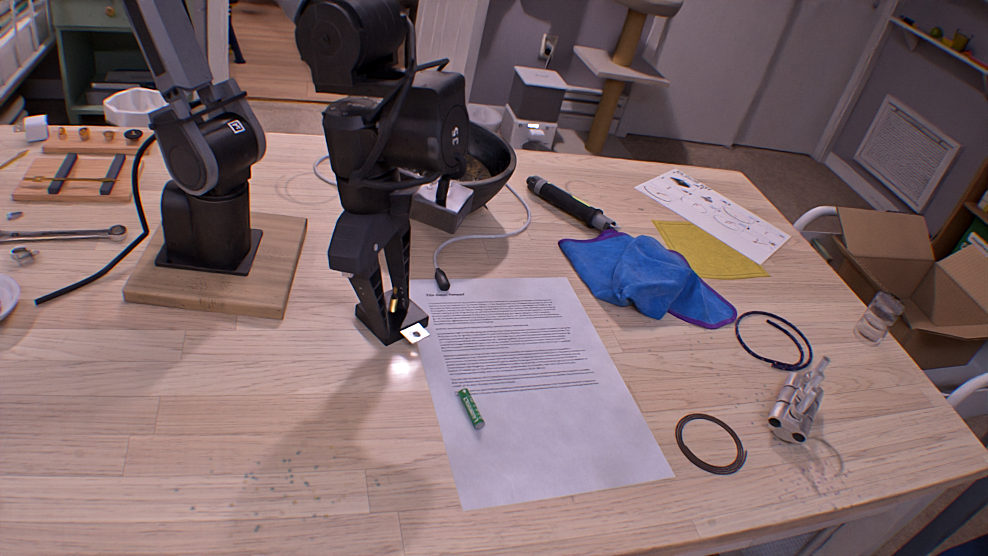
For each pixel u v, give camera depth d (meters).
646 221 0.944
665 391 0.664
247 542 0.439
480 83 2.804
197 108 2.489
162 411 0.509
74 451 0.456
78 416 0.482
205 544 0.429
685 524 0.535
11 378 0.490
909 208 3.033
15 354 0.510
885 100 3.109
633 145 3.104
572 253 0.813
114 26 1.898
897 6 2.979
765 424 0.655
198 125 0.563
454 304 0.701
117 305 0.588
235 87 0.583
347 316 0.650
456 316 0.687
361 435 0.539
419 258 0.753
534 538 0.496
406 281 0.638
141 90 2.007
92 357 0.532
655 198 1.008
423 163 0.474
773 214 1.069
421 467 0.527
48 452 0.448
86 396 0.499
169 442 0.487
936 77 2.833
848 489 0.602
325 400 0.560
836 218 3.004
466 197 0.525
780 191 3.091
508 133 2.747
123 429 0.485
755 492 0.578
